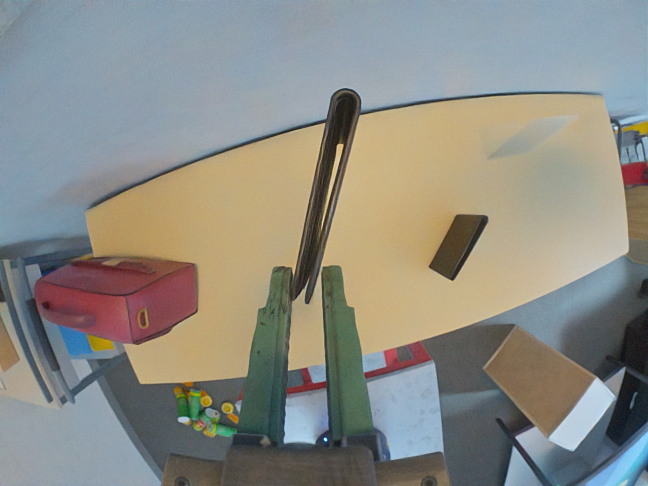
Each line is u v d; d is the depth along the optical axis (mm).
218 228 457
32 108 133
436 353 1326
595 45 204
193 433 1431
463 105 424
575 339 1307
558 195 434
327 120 123
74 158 255
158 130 293
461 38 230
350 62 265
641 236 799
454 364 1332
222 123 344
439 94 410
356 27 200
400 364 529
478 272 454
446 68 308
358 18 187
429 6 174
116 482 1060
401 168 439
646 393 934
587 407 672
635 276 1249
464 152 433
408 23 200
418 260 454
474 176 437
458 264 374
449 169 437
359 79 313
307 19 177
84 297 273
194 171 448
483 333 1310
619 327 1294
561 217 438
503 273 453
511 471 1182
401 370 504
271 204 451
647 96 388
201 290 469
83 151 252
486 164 434
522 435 1144
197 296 471
